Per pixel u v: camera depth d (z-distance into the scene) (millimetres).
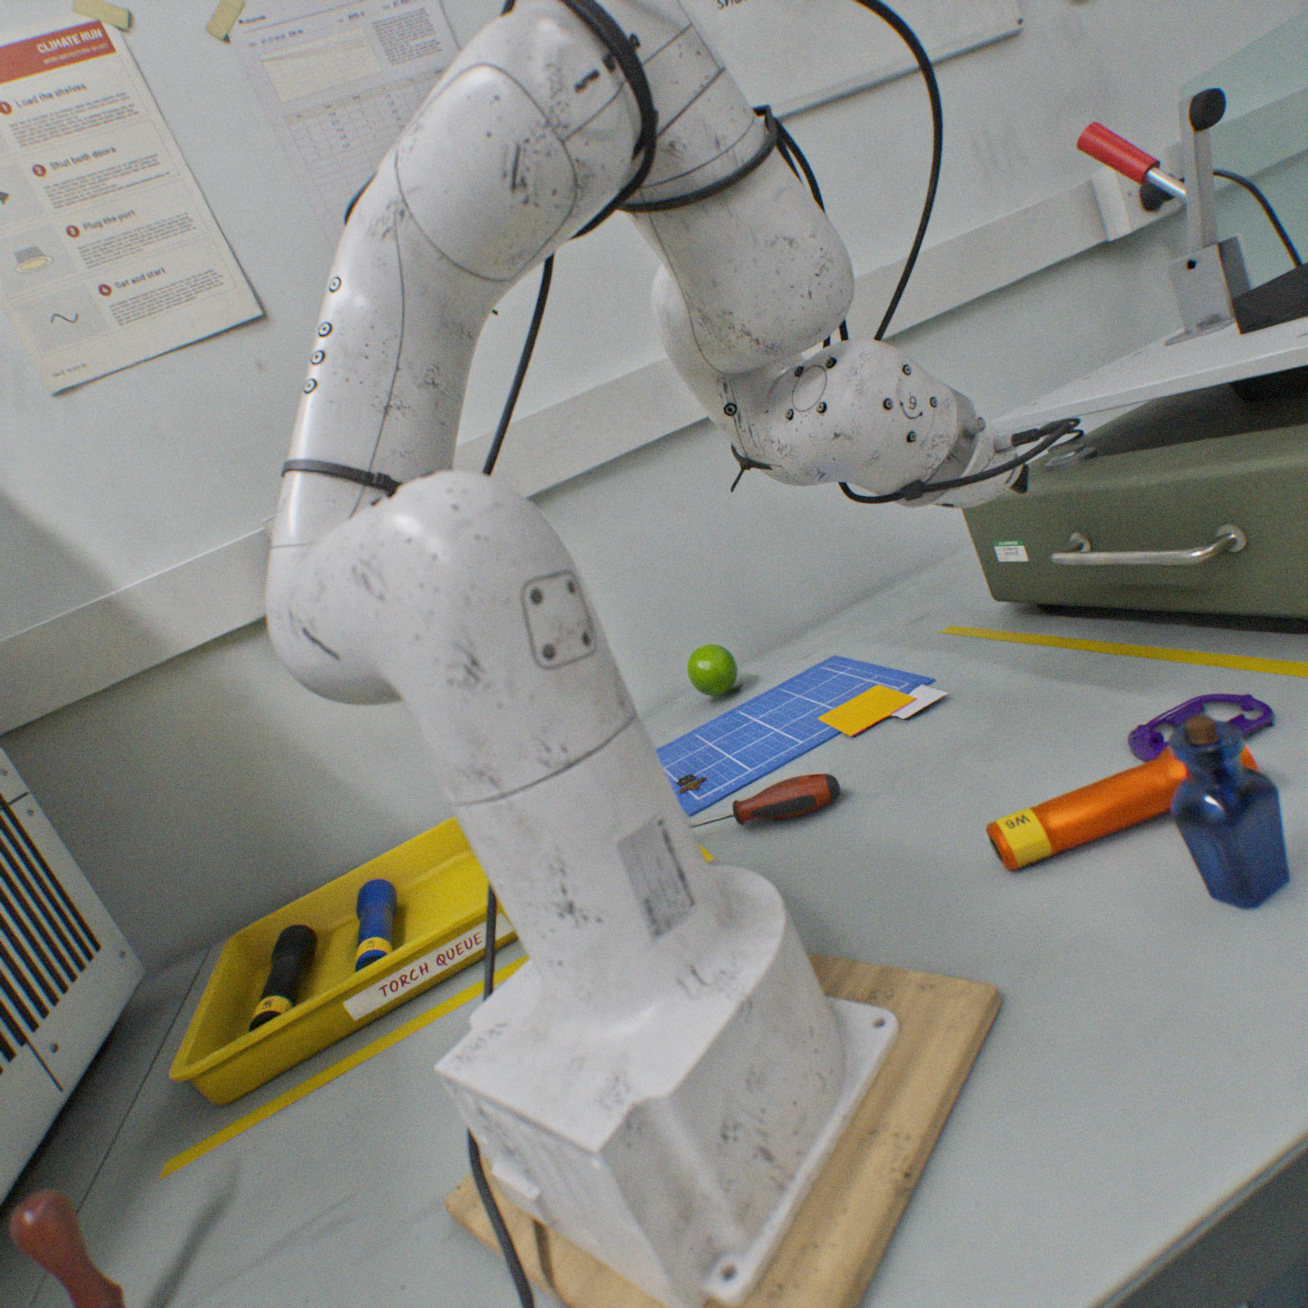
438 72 843
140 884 835
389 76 830
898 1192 279
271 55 799
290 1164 446
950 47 992
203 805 845
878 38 964
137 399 795
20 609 784
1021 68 1036
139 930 839
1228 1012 298
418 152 341
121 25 762
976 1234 263
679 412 924
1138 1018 311
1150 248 1117
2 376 763
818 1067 307
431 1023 521
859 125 981
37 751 798
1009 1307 241
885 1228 271
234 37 788
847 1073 324
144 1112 569
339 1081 503
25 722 772
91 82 760
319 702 868
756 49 924
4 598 779
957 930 399
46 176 757
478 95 309
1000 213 1046
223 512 826
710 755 744
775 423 501
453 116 320
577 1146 258
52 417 777
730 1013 280
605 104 323
